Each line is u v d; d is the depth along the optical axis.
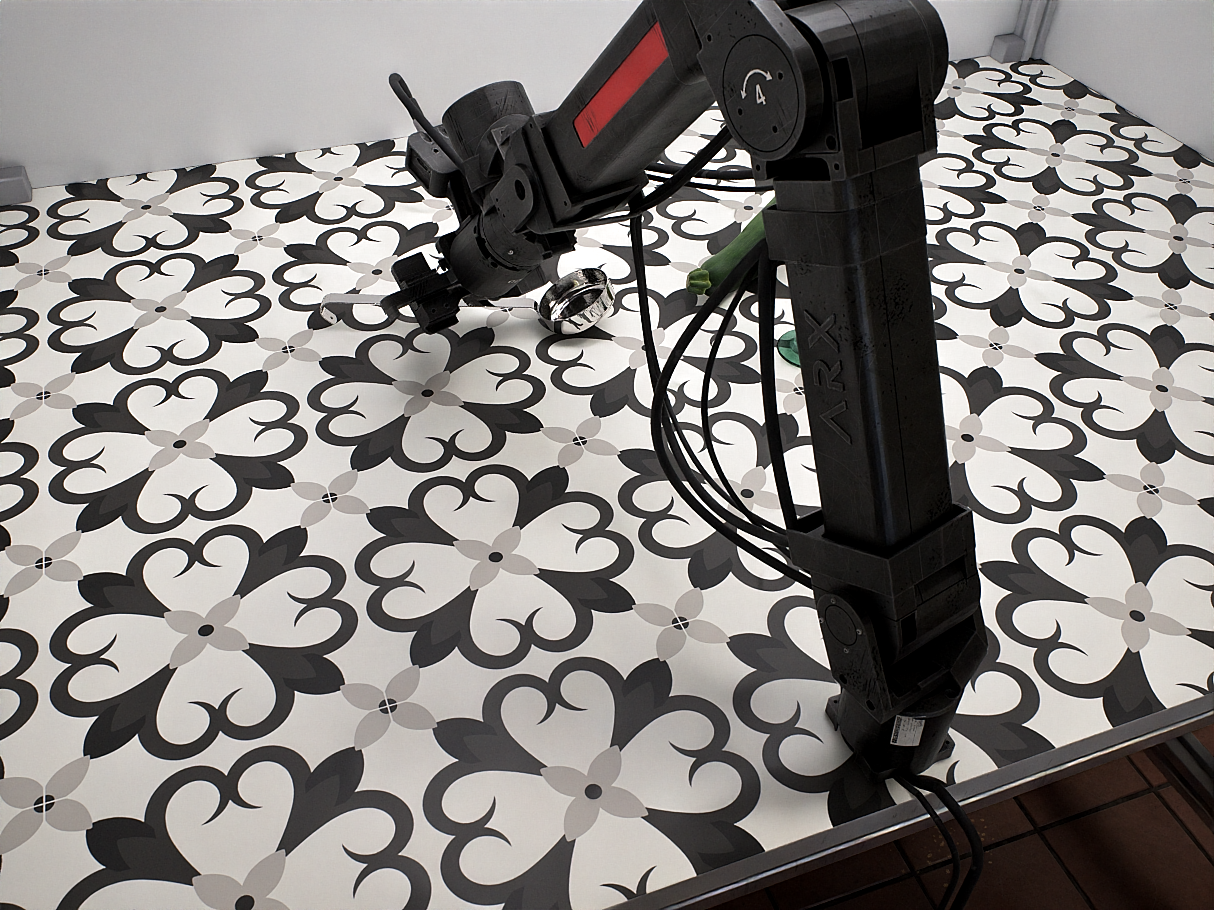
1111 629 0.698
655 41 0.537
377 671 0.660
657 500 0.777
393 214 1.070
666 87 0.542
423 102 1.178
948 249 1.044
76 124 1.068
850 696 0.603
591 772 0.612
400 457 0.805
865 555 0.534
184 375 0.872
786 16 0.447
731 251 0.961
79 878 0.559
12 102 1.035
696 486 0.693
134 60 1.050
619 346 0.915
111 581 0.709
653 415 0.615
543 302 0.937
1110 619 0.704
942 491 0.543
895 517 0.529
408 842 0.578
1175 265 1.032
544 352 0.906
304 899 0.554
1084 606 0.712
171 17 1.037
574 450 0.815
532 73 1.202
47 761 0.609
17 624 0.681
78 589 0.703
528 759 0.617
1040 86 1.338
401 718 0.636
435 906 0.553
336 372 0.880
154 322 0.925
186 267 0.990
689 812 0.595
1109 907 1.455
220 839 0.577
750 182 1.136
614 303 0.963
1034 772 0.643
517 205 0.696
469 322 0.936
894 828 0.648
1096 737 0.642
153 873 0.562
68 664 0.659
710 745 0.627
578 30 1.189
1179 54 1.207
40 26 1.003
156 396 0.852
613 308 0.957
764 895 1.457
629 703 0.647
